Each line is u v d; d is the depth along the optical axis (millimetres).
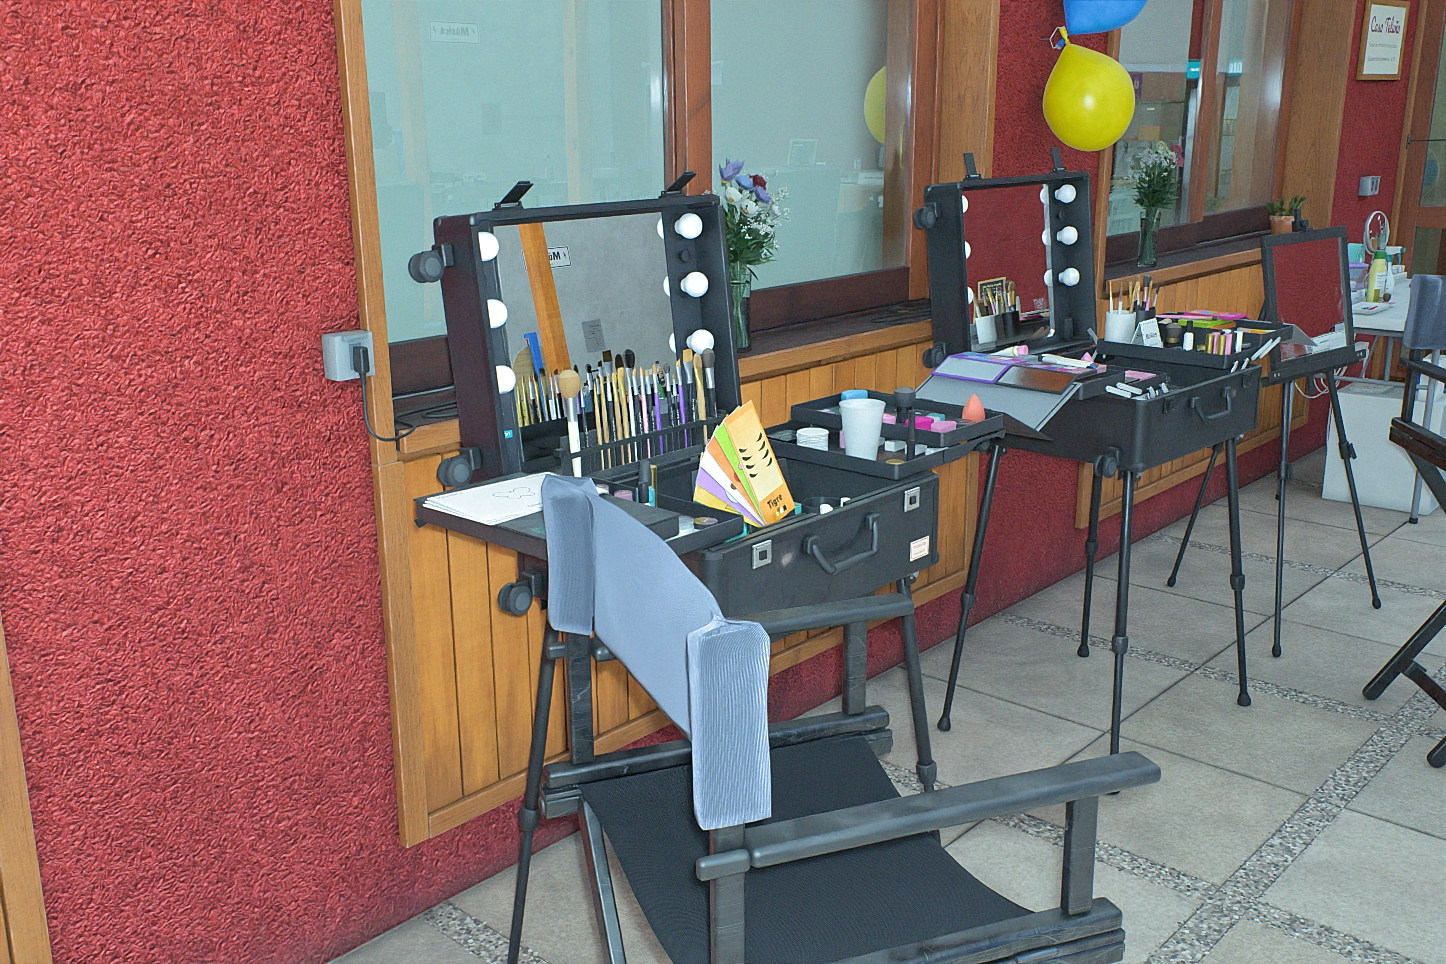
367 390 2428
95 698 2164
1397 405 5253
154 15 2052
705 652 1150
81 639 2131
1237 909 2740
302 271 2301
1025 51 3855
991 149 3773
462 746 2726
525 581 2203
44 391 2026
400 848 2672
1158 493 5054
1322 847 2962
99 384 2083
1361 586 4521
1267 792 3192
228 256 2200
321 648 2457
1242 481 5652
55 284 2012
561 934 2666
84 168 2015
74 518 2090
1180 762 3334
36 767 2115
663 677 1399
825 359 3511
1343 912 2730
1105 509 4688
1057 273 3662
